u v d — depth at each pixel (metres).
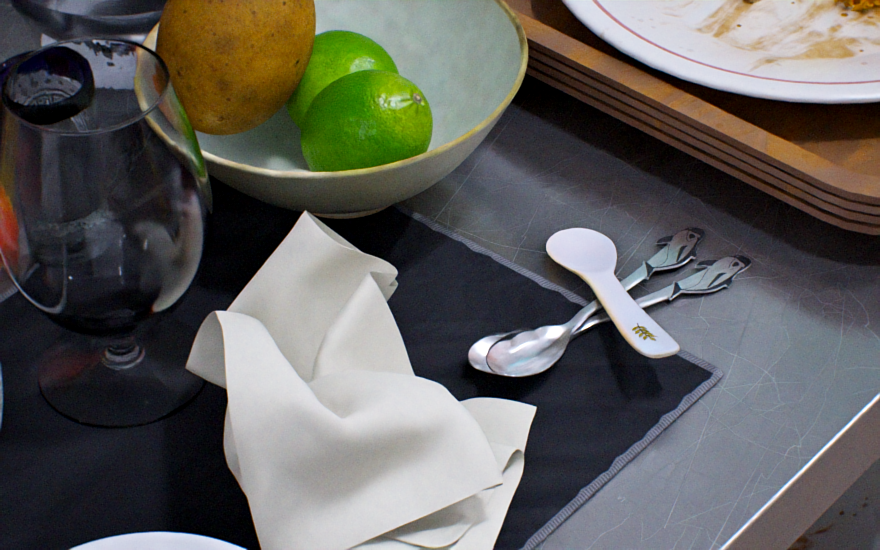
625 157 1.157
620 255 1.100
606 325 1.061
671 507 0.976
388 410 0.928
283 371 0.919
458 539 0.946
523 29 1.116
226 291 1.083
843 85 1.123
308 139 1.065
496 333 1.048
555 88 1.201
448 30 1.157
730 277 1.084
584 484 0.986
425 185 1.076
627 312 1.045
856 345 1.050
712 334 1.057
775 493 0.982
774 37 1.179
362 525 0.938
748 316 1.066
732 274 1.086
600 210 1.126
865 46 1.172
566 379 1.035
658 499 0.980
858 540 1.391
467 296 1.078
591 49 1.158
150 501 0.982
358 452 0.924
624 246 1.105
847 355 1.045
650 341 1.018
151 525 0.972
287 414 0.914
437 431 0.943
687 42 1.160
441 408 0.943
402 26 1.169
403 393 0.941
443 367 1.042
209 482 0.990
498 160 1.156
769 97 1.118
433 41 1.162
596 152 1.160
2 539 0.967
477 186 1.141
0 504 0.982
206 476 0.993
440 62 1.157
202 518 0.974
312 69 1.107
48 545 0.964
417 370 1.041
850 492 1.428
